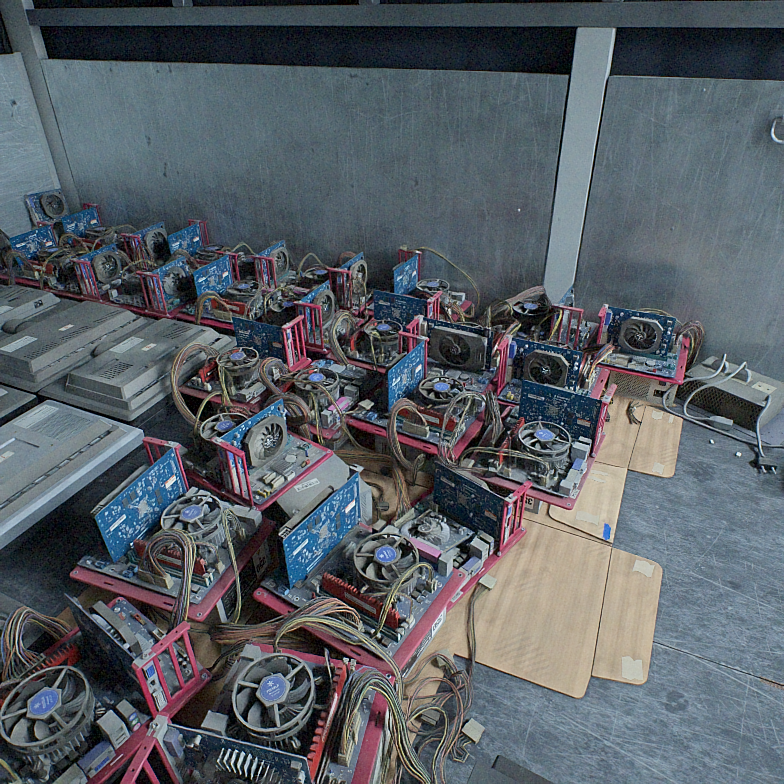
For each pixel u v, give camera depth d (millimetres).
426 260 1748
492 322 1554
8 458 1100
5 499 1031
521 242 1605
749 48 1252
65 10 1835
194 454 1143
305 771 596
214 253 1897
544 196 1521
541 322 1453
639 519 1131
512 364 1320
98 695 748
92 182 2143
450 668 882
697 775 757
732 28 1243
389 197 1698
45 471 1091
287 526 841
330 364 1422
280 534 819
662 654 898
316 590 861
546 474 1046
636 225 1465
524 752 783
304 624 807
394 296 1492
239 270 1816
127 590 887
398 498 1087
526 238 1594
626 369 1404
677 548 1070
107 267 1800
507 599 978
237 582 862
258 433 1044
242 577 955
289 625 739
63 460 1119
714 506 1158
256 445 1055
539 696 845
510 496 996
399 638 803
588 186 1467
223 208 1959
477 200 1598
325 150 1708
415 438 1191
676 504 1164
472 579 1007
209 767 602
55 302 1747
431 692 848
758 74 1263
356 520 967
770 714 820
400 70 1514
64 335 1498
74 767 667
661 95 1313
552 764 770
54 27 1949
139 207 2109
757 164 1302
